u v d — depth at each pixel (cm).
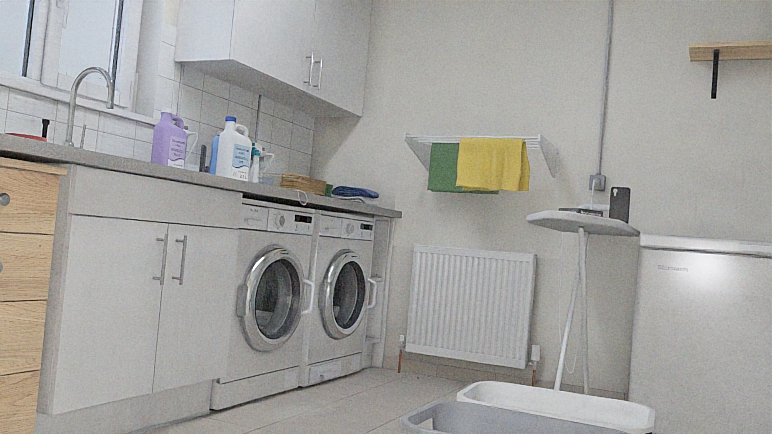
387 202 411.1
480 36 394.8
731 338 275.7
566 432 192.4
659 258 288.7
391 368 402.0
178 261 242.1
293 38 347.9
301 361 329.7
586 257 344.8
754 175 333.5
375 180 415.3
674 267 286.1
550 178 373.1
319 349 338.5
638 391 288.4
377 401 318.1
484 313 372.5
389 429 271.8
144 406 240.4
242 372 285.6
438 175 379.6
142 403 239.4
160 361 236.9
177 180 237.5
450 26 402.6
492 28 392.2
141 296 227.1
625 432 186.0
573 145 369.4
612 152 361.0
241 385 285.9
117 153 292.3
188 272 247.2
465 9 399.6
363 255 376.0
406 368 398.3
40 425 202.3
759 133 333.8
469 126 393.7
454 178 375.9
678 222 345.8
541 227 373.3
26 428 193.1
